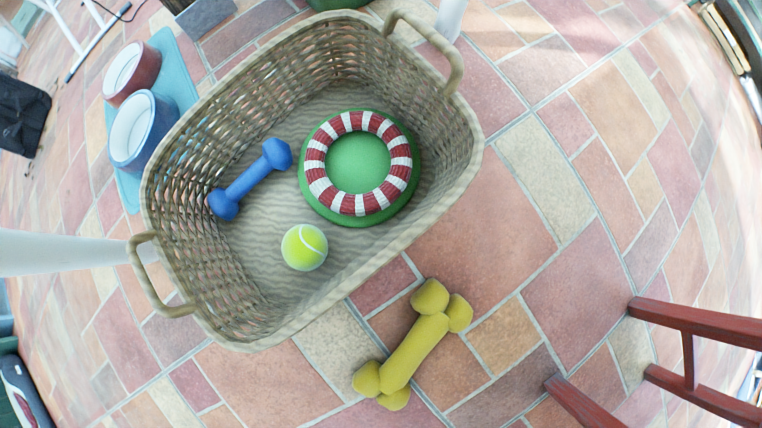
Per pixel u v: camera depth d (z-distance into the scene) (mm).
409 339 359
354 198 351
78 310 387
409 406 380
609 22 449
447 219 406
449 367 386
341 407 381
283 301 390
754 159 425
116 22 467
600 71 432
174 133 269
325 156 384
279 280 393
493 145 417
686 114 429
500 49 433
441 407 380
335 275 366
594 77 431
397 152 355
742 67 392
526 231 404
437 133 347
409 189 386
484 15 441
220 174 396
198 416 373
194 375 382
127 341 384
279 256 396
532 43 437
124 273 397
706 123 429
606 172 413
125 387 372
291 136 412
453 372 385
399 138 356
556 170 413
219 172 414
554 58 433
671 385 280
